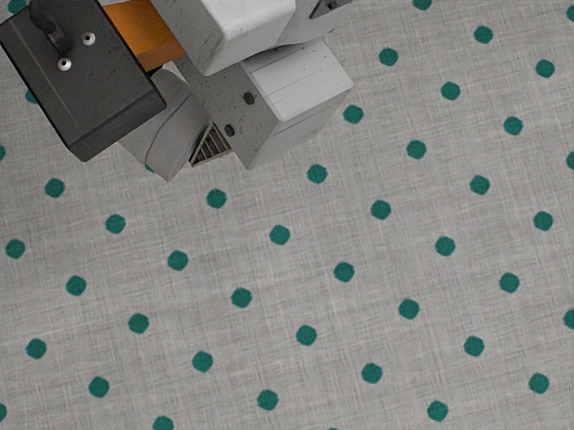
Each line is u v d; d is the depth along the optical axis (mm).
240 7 484
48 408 852
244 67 565
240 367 860
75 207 888
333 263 878
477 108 906
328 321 867
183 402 854
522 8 926
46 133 902
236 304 870
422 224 885
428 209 887
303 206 888
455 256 879
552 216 886
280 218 886
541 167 895
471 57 916
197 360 861
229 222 885
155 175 894
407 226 884
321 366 860
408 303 871
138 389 856
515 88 910
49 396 854
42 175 894
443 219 885
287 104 563
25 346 863
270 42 515
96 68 531
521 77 912
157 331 866
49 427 849
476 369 859
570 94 909
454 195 890
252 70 564
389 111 905
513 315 868
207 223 885
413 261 878
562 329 866
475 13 925
